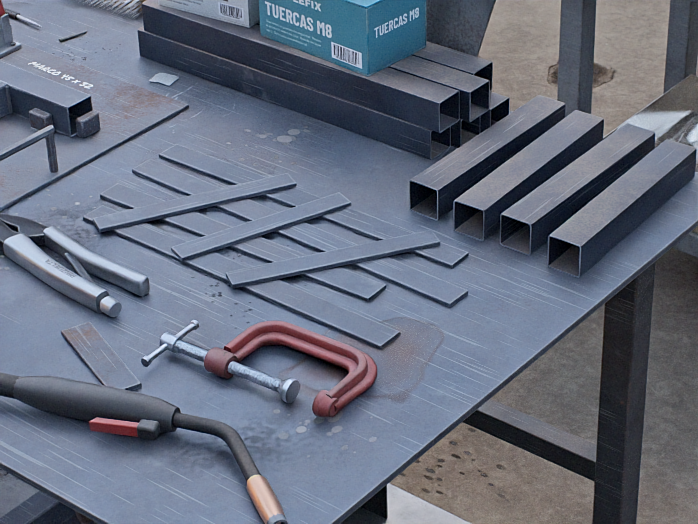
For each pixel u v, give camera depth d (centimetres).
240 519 149.0
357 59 200.4
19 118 209.8
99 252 185.1
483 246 184.0
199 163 199.4
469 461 284.9
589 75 309.1
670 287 325.5
